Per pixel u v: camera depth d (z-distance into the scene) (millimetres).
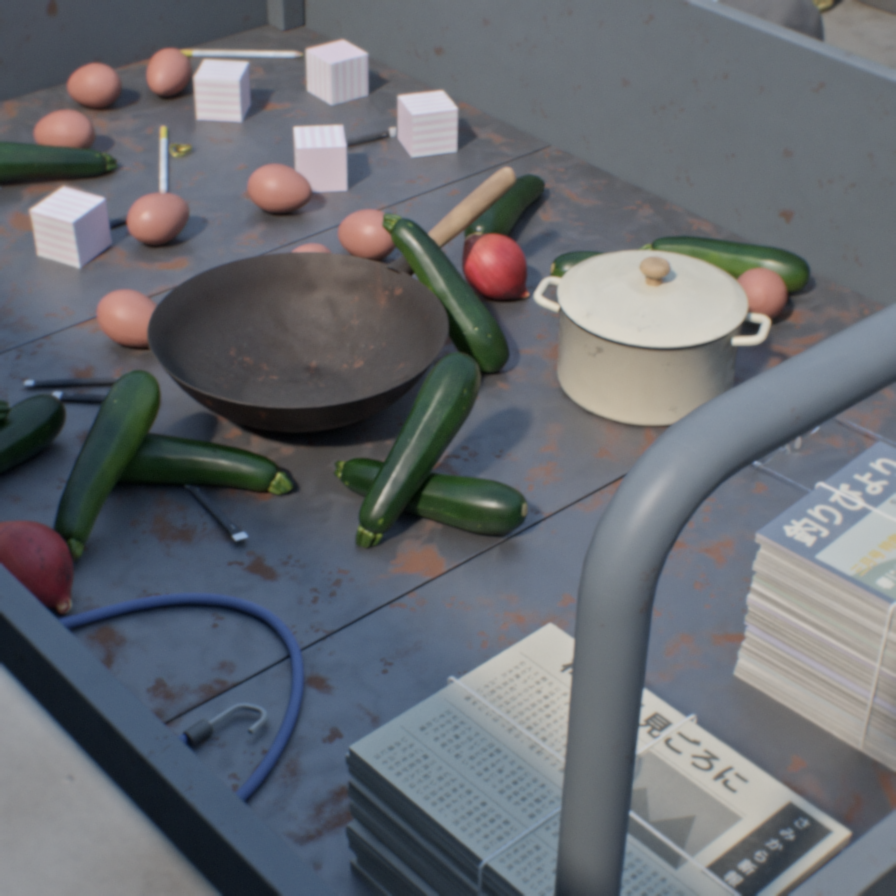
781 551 1336
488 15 2277
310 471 1659
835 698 1363
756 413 620
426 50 2405
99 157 2156
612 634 621
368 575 1531
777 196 2005
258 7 2582
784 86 1935
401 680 1420
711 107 2033
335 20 2544
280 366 1804
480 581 1527
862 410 1762
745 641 1414
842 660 1338
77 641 1065
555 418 1741
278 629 1457
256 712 1386
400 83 2429
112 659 1435
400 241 1784
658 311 1695
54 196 1988
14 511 1599
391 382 1743
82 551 1552
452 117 2217
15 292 1931
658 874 1087
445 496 1564
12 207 2100
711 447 608
